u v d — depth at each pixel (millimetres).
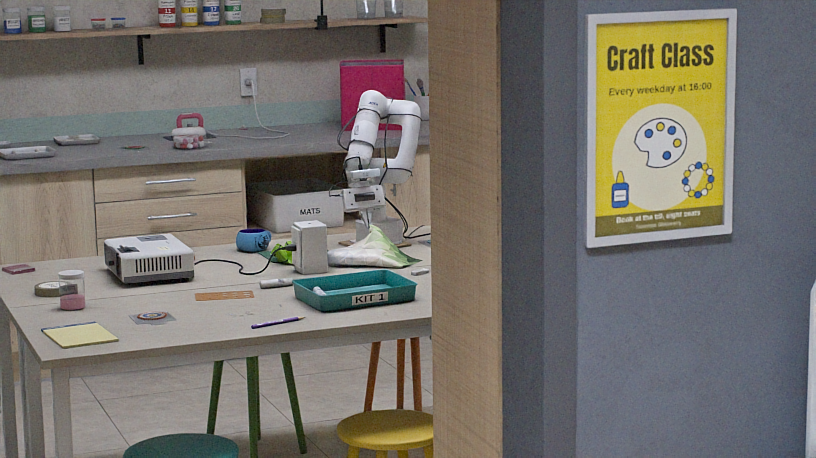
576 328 2614
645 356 2671
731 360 2736
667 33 2574
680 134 2615
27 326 4389
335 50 7228
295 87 7189
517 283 2662
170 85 6981
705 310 2699
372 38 7283
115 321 4428
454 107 2897
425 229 5628
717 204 2664
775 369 2772
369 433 4364
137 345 4179
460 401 2986
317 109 7245
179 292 4753
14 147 6631
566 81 2521
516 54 2591
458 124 2885
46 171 6242
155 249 4885
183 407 6119
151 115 6973
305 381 6430
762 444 2789
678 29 2581
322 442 5691
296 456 5550
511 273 2681
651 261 2644
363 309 4517
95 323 4381
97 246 6408
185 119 7031
